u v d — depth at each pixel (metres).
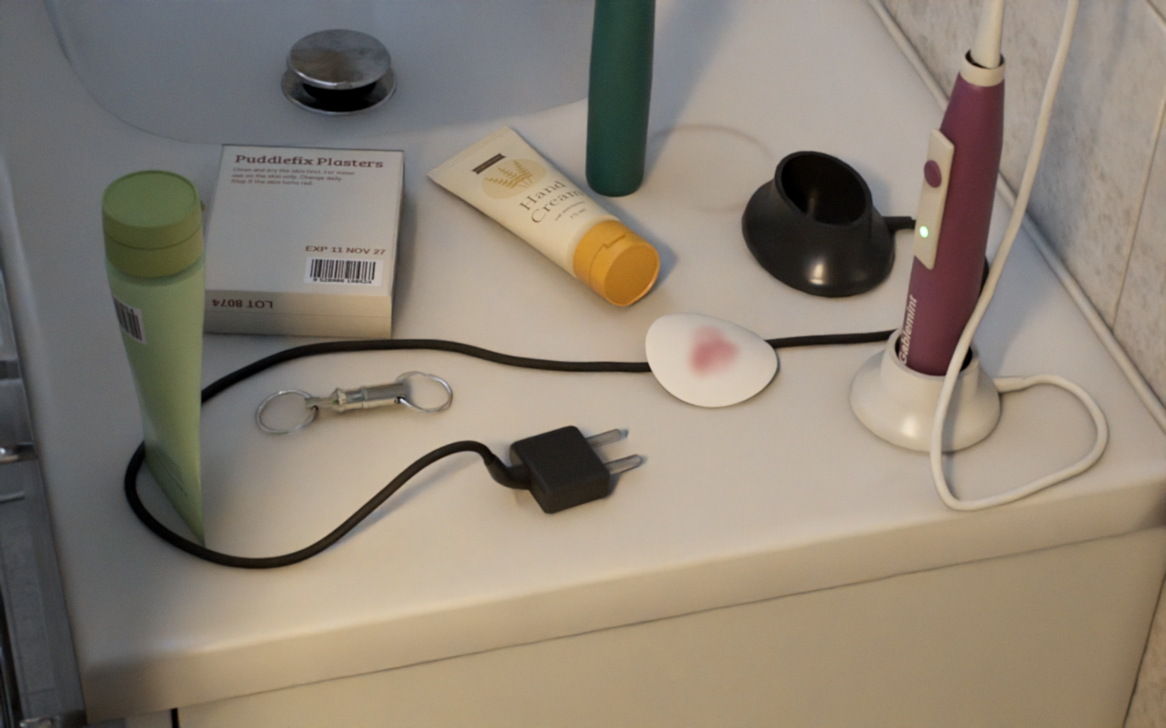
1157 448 1.045
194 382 0.932
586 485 0.996
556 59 1.415
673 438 1.036
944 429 1.032
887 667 1.071
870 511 1.009
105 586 0.959
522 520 0.996
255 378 1.053
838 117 1.215
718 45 1.257
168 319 0.909
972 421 1.036
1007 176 1.181
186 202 0.895
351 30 1.452
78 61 1.417
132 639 0.939
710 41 1.260
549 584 0.972
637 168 1.152
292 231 1.089
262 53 1.463
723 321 1.084
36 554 1.837
